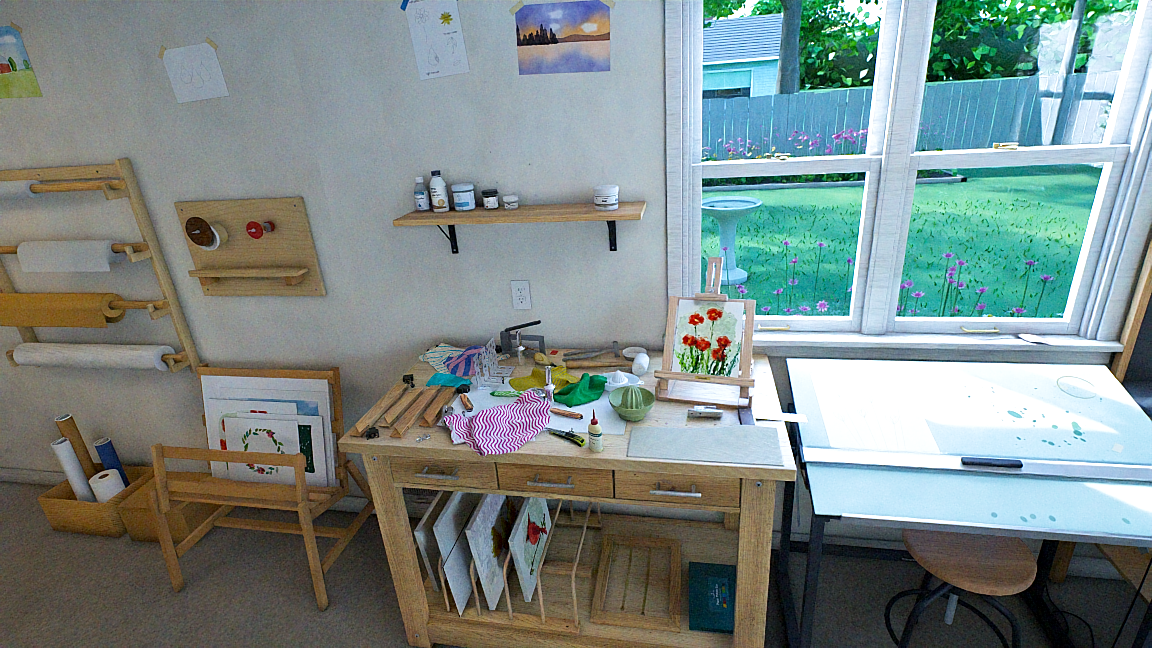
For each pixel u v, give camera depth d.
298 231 2.216
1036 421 1.593
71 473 2.691
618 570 2.158
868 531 2.246
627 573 2.141
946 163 1.740
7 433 3.057
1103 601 2.027
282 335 2.446
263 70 2.017
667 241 1.955
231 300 2.428
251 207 2.216
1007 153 1.699
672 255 1.969
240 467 2.433
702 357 1.768
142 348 2.478
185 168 2.229
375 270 2.235
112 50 2.101
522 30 1.801
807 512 2.268
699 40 1.780
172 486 2.282
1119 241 1.700
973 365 1.790
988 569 1.532
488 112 1.919
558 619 1.954
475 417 1.680
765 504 1.534
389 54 1.910
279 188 2.181
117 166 2.227
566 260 2.064
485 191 1.954
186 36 2.025
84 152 2.292
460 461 1.684
